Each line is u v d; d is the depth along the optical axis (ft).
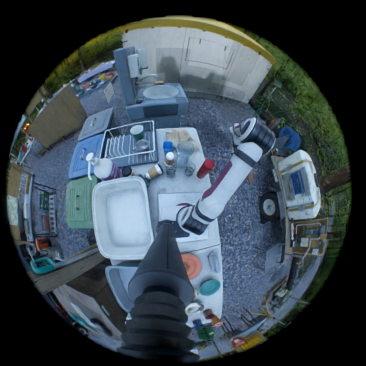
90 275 1.466
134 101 2.086
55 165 4.249
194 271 1.808
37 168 3.759
